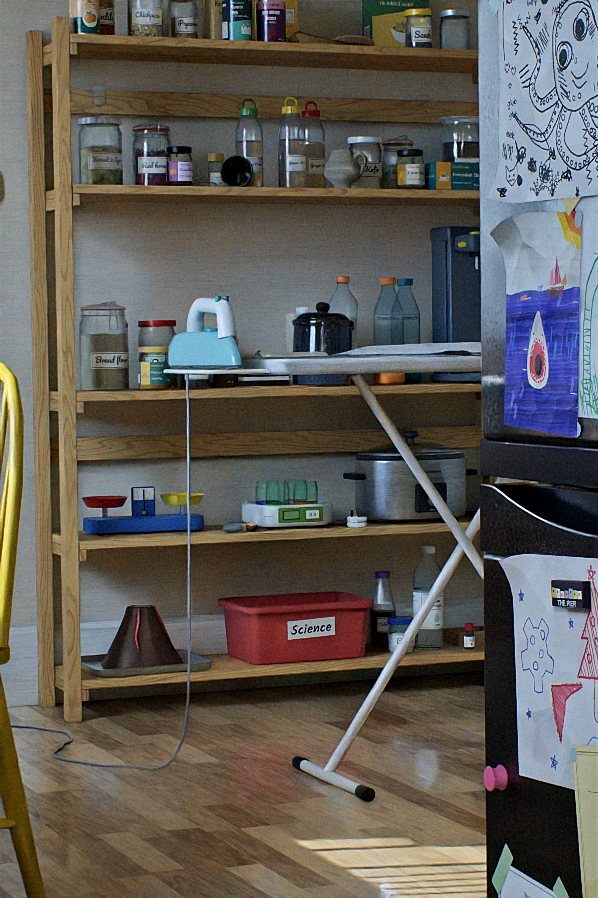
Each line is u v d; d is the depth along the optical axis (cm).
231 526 547.5
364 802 433.1
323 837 402.9
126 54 546.2
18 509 341.2
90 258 559.6
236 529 547.5
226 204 572.9
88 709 548.8
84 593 562.5
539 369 200.3
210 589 575.4
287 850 392.9
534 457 202.1
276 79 576.7
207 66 569.4
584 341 192.7
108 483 563.8
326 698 560.8
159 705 553.4
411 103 587.2
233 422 576.0
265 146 576.3
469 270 580.4
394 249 591.4
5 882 372.2
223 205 572.6
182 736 462.0
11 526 340.7
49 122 554.2
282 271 579.5
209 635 573.4
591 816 193.9
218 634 574.4
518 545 205.6
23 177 552.3
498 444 208.8
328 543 587.5
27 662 555.3
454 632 583.7
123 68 561.0
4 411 350.9
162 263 566.9
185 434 566.9
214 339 432.7
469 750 486.7
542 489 208.2
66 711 531.6
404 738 502.6
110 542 531.9
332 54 551.6
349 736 454.6
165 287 567.5
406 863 381.9
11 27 549.6
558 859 200.2
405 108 586.6
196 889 365.7
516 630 206.3
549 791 201.4
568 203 194.3
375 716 532.7
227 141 572.3
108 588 564.9
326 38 557.9
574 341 194.1
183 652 565.6
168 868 380.6
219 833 407.4
